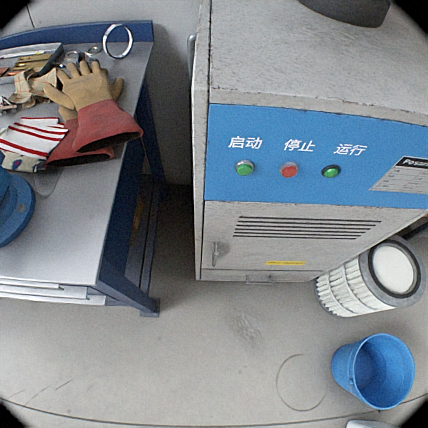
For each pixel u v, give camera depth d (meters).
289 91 0.265
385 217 0.534
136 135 0.488
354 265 0.942
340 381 0.972
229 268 0.935
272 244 0.692
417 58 0.346
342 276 1.023
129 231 0.889
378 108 0.272
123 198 0.808
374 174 0.390
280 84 0.270
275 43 0.315
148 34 0.685
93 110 0.493
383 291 0.829
